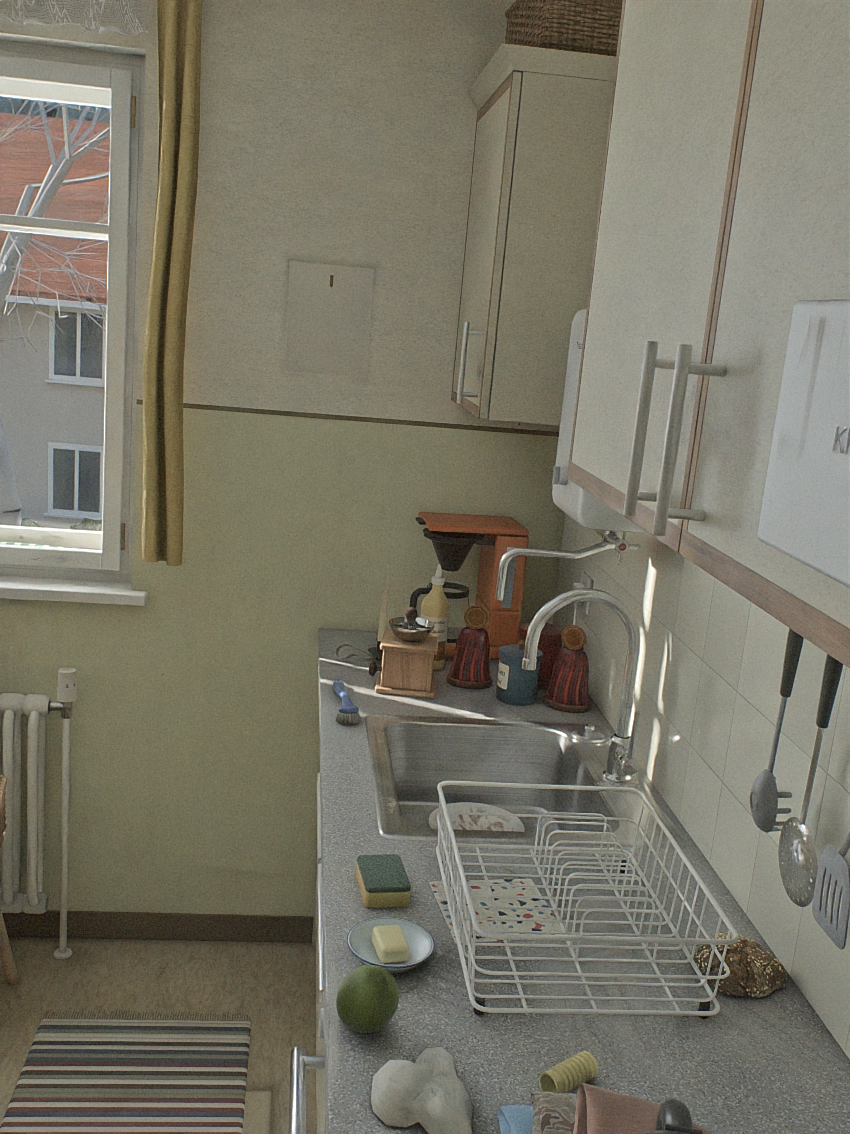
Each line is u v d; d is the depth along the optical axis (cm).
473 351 238.3
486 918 146.7
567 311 221.5
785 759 148.7
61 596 268.6
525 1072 120.7
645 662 209.6
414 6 249.1
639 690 212.1
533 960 142.0
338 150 254.6
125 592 271.2
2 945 266.9
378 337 265.4
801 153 81.6
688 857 174.0
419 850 168.5
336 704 227.5
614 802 191.3
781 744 150.1
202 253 257.0
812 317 48.1
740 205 92.8
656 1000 132.2
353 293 262.4
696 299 101.9
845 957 130.1
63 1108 232.0
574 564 267.6
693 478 99.6
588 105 212.7
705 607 180.8
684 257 106.0
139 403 263.2
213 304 259.9
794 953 142.8
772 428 83.6
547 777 224.4
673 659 194.4
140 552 271.7
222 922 296.7
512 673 234.6
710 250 99.1
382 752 204.2
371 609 280.9
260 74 249.2
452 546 259.8
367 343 265.4
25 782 282.7
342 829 173.1
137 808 287.3
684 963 144.4
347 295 262.4
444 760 222.6
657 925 153.1
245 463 269.1
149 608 275.2
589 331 140.3
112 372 265.6
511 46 208.8
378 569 278.6
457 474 274.9
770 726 153.9
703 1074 123.0
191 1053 252.2
